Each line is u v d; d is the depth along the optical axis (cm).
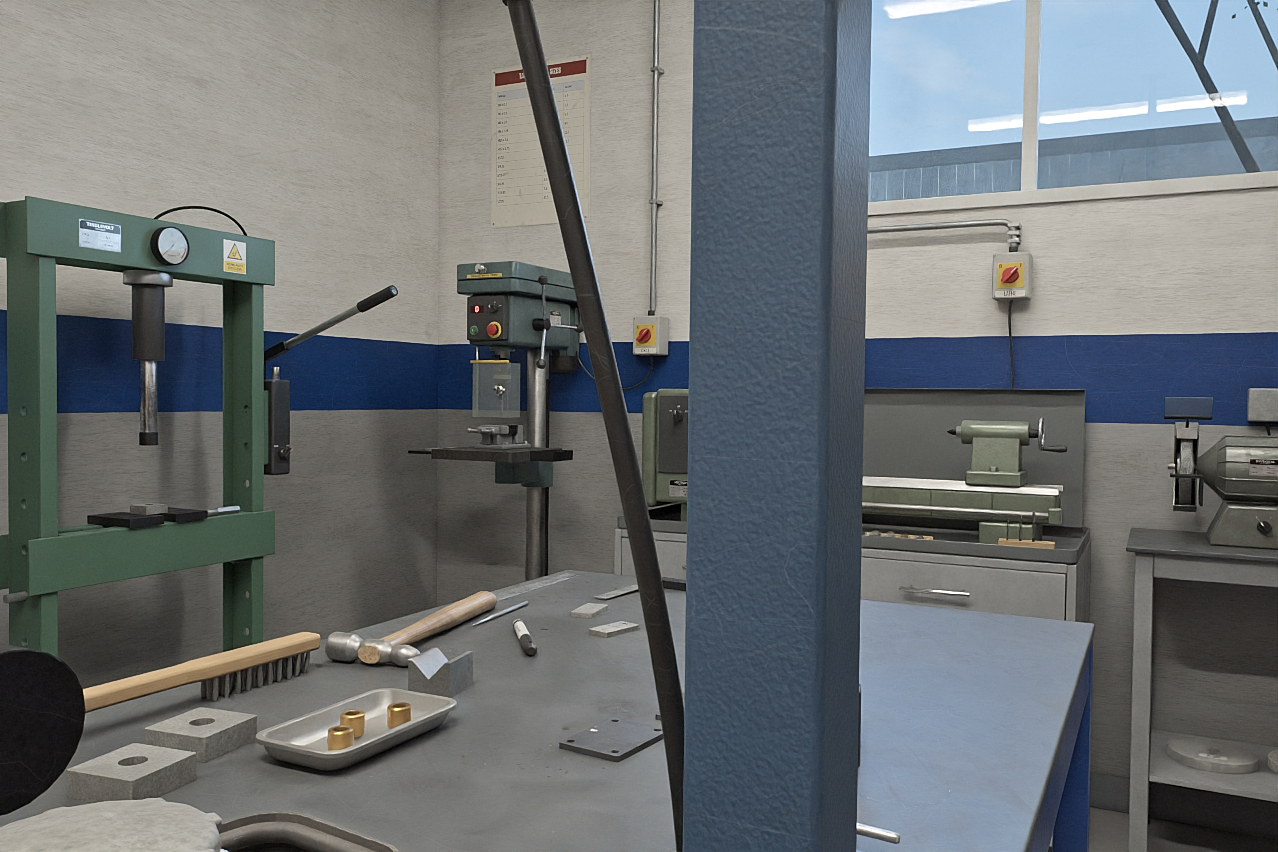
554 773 78.7
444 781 76.8
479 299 318.1
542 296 320.1
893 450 308.9
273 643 102.7
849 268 28.0
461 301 387.0
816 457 26.5
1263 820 273.0
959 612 139.7
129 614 277.7
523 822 69.6
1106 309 287.6
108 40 268.4
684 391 303.0
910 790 76.2
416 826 68.8
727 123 27.4
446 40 387.4
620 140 355.2
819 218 26.4
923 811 72.4
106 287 269.4
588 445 363.6
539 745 84.9
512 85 374.2
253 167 311.4
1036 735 89.1
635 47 351.8
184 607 293.3
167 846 22.7
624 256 355.5
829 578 27.0
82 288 263.5
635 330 344.4
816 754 26.8
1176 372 280.2
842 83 26.9
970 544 254.0
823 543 26.6
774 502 27.1
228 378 276.3
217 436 301.9
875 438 311.3
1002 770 80.6
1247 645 274.2
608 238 358.2
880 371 316.4
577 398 365.2
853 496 28.9
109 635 272.6
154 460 283.3
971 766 81.3
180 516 249.2
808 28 26.4
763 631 27.3
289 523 327.7
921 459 305.3
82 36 262.1
